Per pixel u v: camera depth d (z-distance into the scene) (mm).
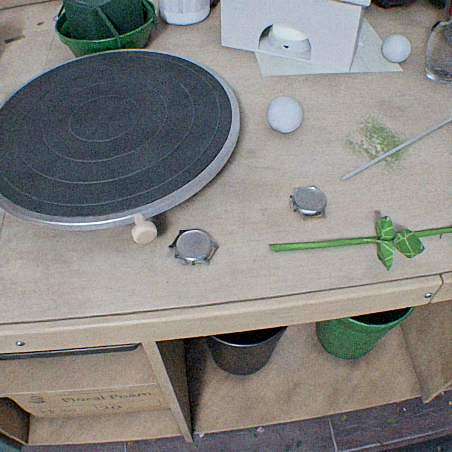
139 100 506
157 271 416
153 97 509
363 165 500
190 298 399
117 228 446
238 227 447
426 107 569
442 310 979
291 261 422
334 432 1153
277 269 417
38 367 759
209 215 456
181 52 645
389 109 563
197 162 443
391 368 1142
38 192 421
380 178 487
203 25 697
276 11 581
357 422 1168
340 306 410
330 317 426
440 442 1117
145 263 421
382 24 709
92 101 507
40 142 465
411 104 571
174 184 425
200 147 456
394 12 741
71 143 463
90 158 448
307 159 505
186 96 509
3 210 462
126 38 594
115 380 749
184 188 424
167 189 421
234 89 586
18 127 482
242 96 577
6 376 746
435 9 759
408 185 481
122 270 416
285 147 517
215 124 478
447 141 527
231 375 1140
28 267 418
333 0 540
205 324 401
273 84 593
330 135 530
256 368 1109
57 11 750
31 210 408
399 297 414
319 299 397
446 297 433
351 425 1163
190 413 1085
